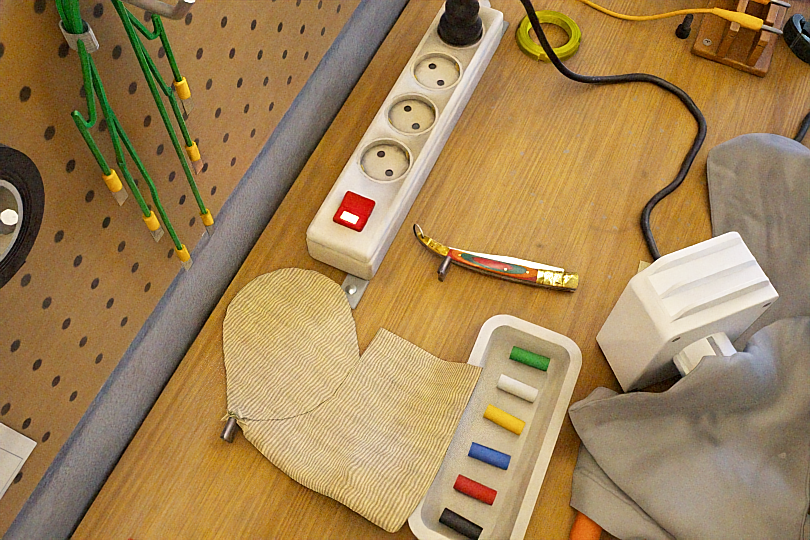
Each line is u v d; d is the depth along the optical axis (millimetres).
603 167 656
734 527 480
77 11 293
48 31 308
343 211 582
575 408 532
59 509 494
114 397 506
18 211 272
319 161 656
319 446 538
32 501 459
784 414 534
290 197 639
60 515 498
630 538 501
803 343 540
